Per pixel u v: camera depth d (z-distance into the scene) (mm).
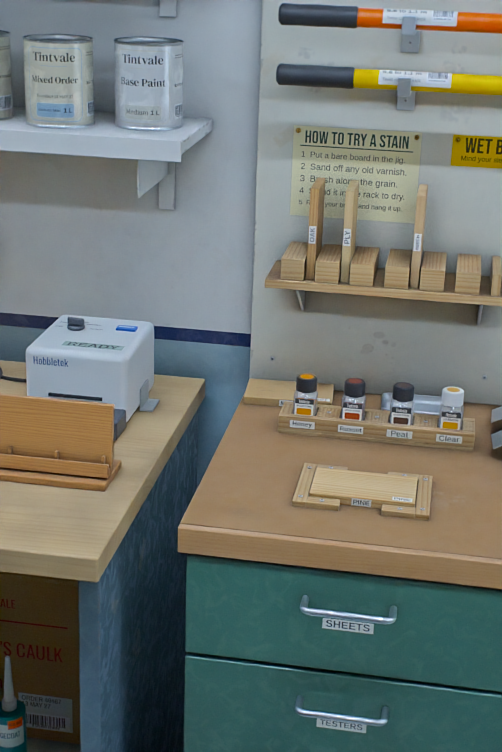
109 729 1797
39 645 2116
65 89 1923
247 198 2127
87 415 1794
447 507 1777
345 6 1894
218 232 2156
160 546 2029
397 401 2014
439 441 1969
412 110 2008
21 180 2186
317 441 1983
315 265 2019
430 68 1981
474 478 1871
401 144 2029
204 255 2175
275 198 2096
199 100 2084
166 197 2145
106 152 1889
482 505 1786
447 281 2039
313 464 1878
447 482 1855
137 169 1936
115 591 1756
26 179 2183
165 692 2181
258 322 2177
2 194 2201
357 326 2148
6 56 1973
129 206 2168
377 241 2091
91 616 1684
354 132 2035
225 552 1695
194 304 2209
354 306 2137
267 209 2105
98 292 2233
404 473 1859
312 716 1722
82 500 1760
